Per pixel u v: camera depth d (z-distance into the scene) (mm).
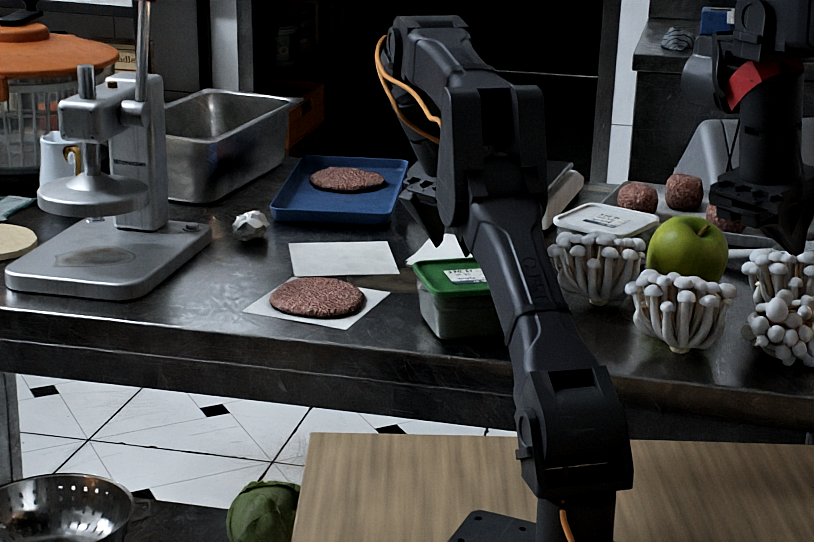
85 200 1531
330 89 5648
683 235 1541
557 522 1057
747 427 1410
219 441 3164
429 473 1240
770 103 1251
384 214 1816
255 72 3905
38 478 2273
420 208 1542
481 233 1186
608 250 1513
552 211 1827
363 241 1768
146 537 2288
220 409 3329
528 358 1085
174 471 3020
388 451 1280
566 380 1091
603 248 1527
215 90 2160
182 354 1475
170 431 3208
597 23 7445
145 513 2363
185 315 1497
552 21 7493
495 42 7598
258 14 3886
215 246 1730
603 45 3651
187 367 1530
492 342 1446
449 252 1708
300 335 1450
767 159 1275
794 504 1209
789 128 1267
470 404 1469
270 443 3160
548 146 6014
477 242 1198
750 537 1152
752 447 1313
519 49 7580
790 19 1200
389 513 1169
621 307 1558
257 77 3927
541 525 1072
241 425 3247
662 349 1442
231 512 2197
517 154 1221
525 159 1216
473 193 1191
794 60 1259
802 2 1188
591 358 1092
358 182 1986
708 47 1311
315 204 1913
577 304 1565
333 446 1287
